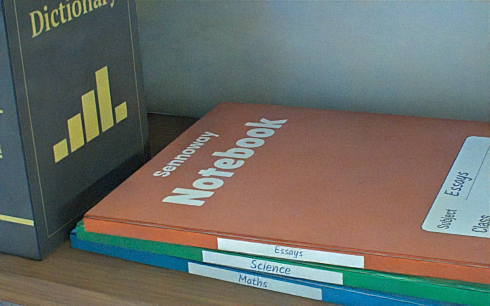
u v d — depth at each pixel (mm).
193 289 462
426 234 440
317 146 546
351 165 519
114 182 552
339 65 622
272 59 641
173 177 519
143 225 471
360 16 603
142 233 472
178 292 460
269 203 482
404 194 481
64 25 493
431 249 427
